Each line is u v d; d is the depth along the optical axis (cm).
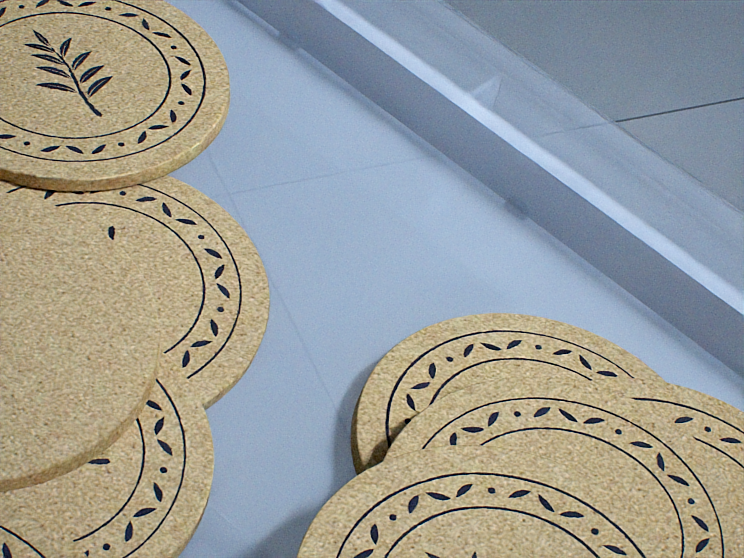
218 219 52.7
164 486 45.6
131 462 45.9
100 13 57.7
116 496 45.1
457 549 43.8
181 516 45.1
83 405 46.1
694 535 45.9
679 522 46.1
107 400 46.4
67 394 46.3
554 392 48.6
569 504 45.3
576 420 48.0
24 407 45.8
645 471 47.2
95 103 54.5
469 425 47.3
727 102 106.5
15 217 50.0
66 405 46.0
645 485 46.8
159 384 47.7
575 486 45.7
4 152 52.3
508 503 45.0
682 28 110.5
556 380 48.9
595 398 48.7
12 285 48.3
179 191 53.2
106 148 53.1
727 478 47.4
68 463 45.0
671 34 109.9
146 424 46.8
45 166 52.1
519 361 50.9
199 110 55.0
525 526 44.6
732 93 107.2
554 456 47.0
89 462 45.7
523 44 106.8
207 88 55.8
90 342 47.5
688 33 110.3
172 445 46.5
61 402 46.1
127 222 52.0
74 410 46.0
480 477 45.5
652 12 111.0
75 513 44.6
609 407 48.6
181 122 54.5
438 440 46.8
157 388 47.6
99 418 45.9
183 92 55.5
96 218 51.9
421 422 47.1
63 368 46.8
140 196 52.8
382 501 44.4
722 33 110.9
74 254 49.4
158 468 45.9
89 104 54.4
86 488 45.1
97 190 52.5
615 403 48.7
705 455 47.9
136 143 53.5
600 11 110.2
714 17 111.8
